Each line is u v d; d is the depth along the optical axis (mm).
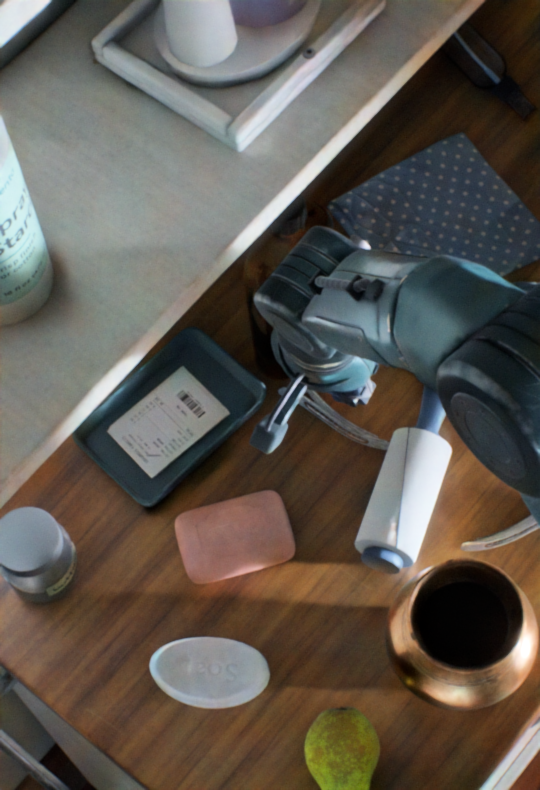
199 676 1163
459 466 1256
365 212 1361
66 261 883
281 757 1157
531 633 1128
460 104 1419
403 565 1207
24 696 1523
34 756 1830
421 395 1287
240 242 888
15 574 1166
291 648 1195
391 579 1216
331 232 943
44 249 845
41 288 854
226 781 1151
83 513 1255
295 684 1182
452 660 1175
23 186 790
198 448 1272
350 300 860
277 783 1148
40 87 941
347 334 868
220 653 1170
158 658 1164
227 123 894
